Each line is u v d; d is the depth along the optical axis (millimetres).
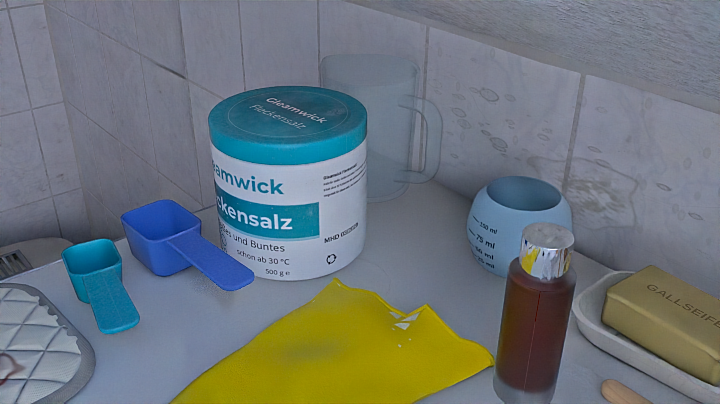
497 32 501
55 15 1330
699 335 384
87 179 1510
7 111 1381
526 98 530
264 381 391
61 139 1473
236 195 460
